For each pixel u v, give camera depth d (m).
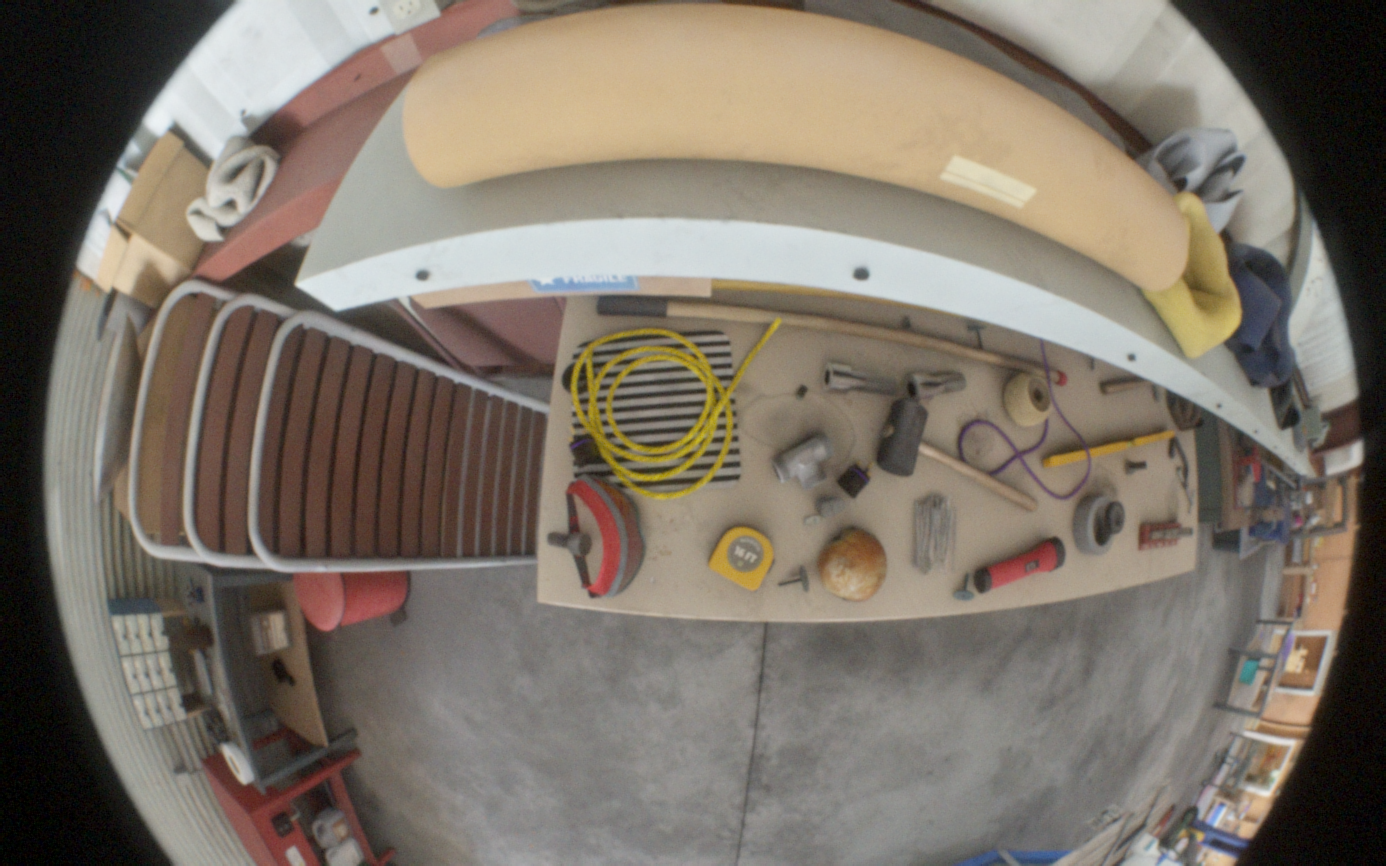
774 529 0.633
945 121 0.143
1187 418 0.593
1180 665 1.289
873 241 0.224
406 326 1.107
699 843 1.273
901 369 0.658
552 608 1.374
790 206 0.225
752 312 0.639
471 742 1.312
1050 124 0.126
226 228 0.239
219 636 0.633
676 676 1.353
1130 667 1.314
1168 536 0.559
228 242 0.245
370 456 0.696
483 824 1.263
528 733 1.323
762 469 0.641
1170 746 1.205
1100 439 0.649
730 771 1.313
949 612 0.618
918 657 1.354
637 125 0.169
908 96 0.138
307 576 0.943
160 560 0.554
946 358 0.661
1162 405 0.661
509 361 1.182
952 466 0.612
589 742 1.323
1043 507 0.635
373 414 0.698
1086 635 1.345
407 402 0.784
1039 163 0.143
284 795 0.663
